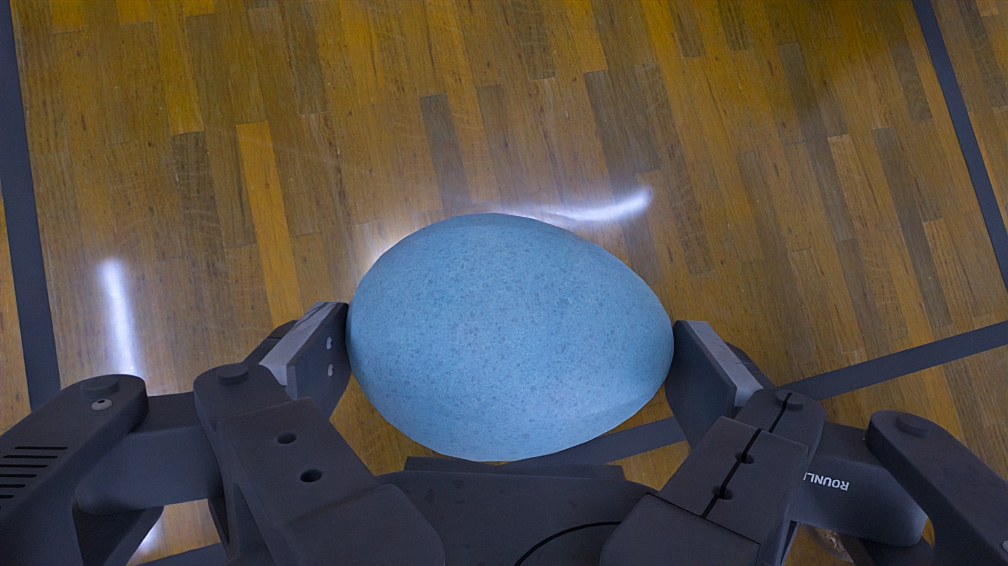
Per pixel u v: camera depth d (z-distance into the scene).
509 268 0.118
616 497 0.076
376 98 0.317
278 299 0.294
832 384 0.334
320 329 0.121
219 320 0.288
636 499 0.075
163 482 0.093
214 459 0.095
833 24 0.371
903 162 0.364
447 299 0.115
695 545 0.056
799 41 0.365
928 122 0.371
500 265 0.118
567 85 0.335
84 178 0.288
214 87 0.304
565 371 0.116
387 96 0.318
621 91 0.340
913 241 0.357
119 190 0.289
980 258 0.363
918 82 0.375
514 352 0.113
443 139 0.319
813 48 0.366
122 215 0.288
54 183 0.285
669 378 0.145
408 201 0.311
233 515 0.079
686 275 0.330
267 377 0.098
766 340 0.332
